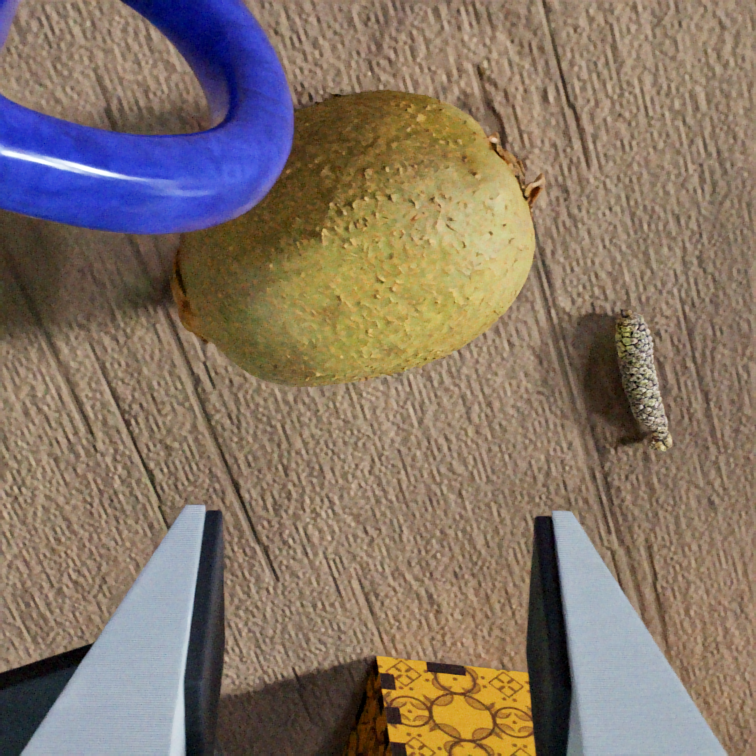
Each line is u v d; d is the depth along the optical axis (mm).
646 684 218
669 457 398
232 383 377
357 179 312
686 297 377
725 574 417
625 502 404
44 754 206
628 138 356
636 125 355
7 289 361
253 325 316
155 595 231
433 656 422
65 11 331
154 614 228
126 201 244
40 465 383
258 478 391
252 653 416
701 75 351
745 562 416
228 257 316
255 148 263
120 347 370
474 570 410
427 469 394
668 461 399
